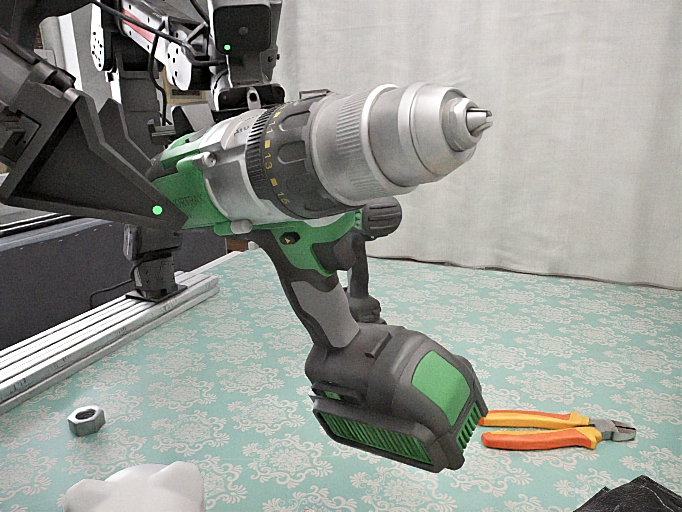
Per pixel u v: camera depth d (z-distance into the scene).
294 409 0.572
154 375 0.647
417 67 0.990
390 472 0.473
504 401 0.581
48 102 0.220
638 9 0.824
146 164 0.332
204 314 0.831
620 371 0.641
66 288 1.678
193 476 0.275
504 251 1.025
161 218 0.277
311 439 0.521
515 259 1.011
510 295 0.893
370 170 0.196
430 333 0.753
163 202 0.272
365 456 0.495
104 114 0.323
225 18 0.395
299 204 0.227
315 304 0.306
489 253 1.038
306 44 1.048
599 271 0.955
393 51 0.993
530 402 0.579
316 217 0.240
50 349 0.654
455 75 0.969
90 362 0.674
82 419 0.549
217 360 0.682
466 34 0.937
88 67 2.571
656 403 0.574
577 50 0.876
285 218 0.250
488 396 0.592
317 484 0.460
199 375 0.646
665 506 0.365
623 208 0.907
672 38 0.817
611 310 0.825
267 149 0.222
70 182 0.255
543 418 0.529
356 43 1.017
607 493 0.431
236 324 0.792
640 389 0.601
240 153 0.240
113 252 1.839
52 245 1.617
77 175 0.255
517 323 0.782
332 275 0.293
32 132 0.221
